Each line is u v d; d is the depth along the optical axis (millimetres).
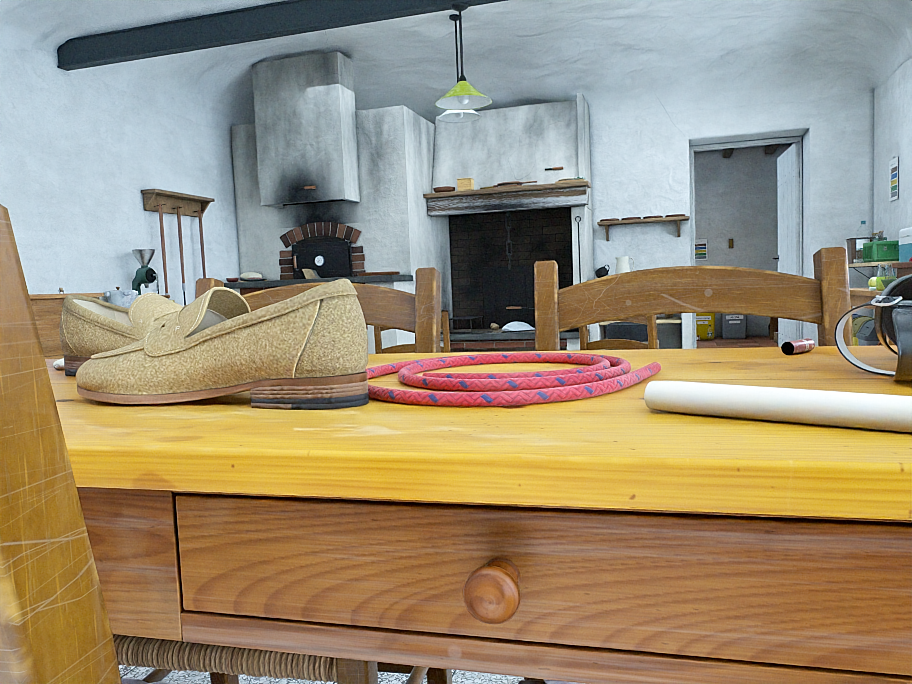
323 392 545
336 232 5974
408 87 6349
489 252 6736
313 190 5705
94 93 4737
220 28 4112
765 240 9917
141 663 857
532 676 421
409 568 435
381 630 446
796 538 376
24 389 218
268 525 458
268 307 549
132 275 5042
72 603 236
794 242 6415
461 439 420
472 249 6781
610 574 403
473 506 425
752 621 386
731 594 387
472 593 388
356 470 399
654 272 1060
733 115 6054
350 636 450
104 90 4822
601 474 364
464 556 425
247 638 470
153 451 434
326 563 450
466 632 429
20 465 216
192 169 5695
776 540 379
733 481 347
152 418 539
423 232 6131
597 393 553
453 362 796
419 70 6071
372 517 439
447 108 3887
